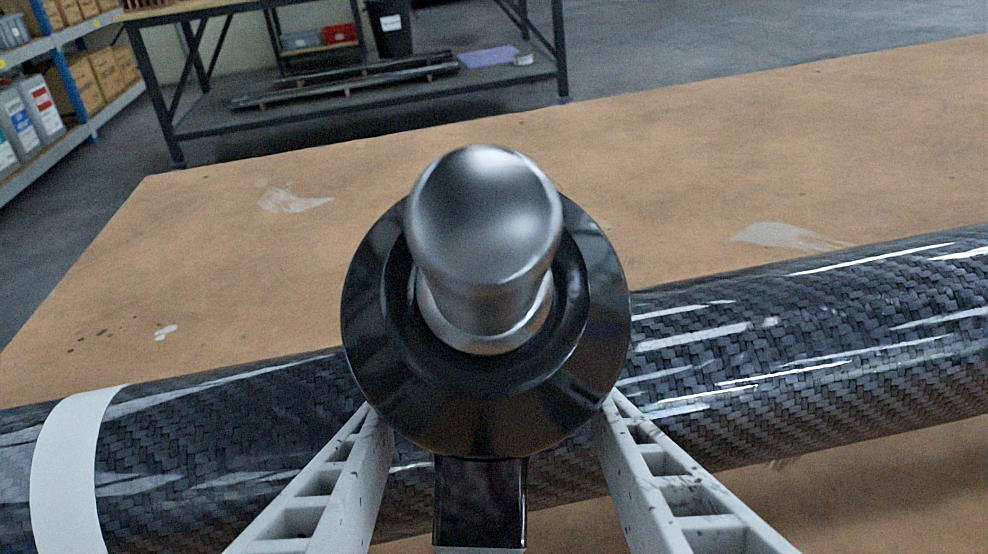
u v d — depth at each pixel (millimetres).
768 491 369
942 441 383
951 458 372
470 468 132
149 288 681
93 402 291
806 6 5965
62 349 598
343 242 717
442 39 6825
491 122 1018
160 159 4410
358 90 3959
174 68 6543
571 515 372
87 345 599
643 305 302
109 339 603
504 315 80
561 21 3683
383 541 294
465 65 4170
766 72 1061
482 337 98
